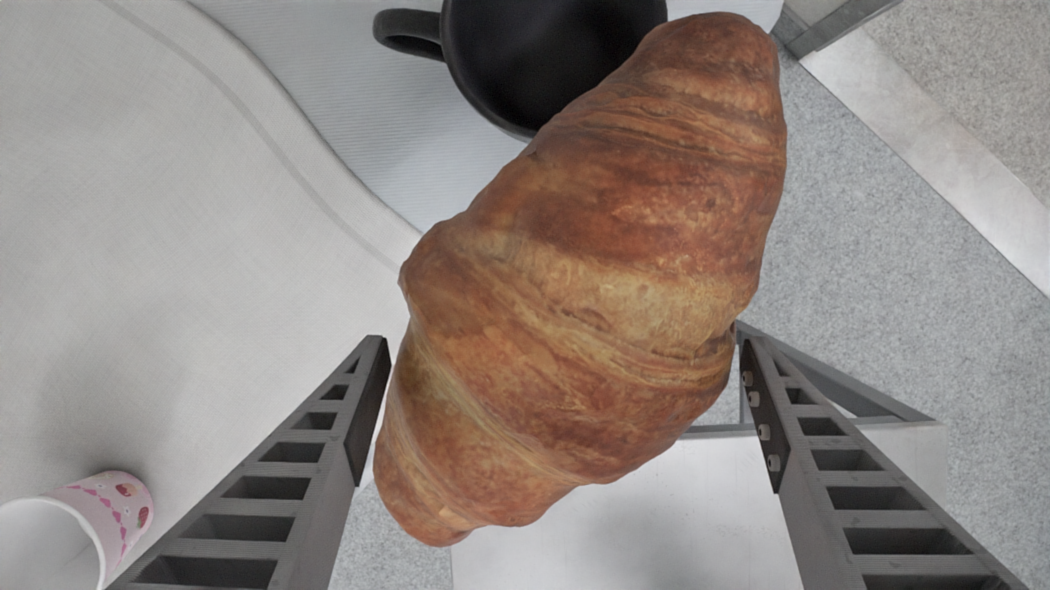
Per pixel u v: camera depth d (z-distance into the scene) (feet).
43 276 1.225
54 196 1.209
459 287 0.446
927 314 4.108
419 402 0.514
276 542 0.370
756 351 0.500
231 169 1.189
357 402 0.470
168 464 1.254
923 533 0.366
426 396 0.509
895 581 0.344
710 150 0.427
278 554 0.364
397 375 0.536
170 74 1.181
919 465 1.843
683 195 0.421
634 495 1.877
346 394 0.475
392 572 4.385
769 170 0.445
